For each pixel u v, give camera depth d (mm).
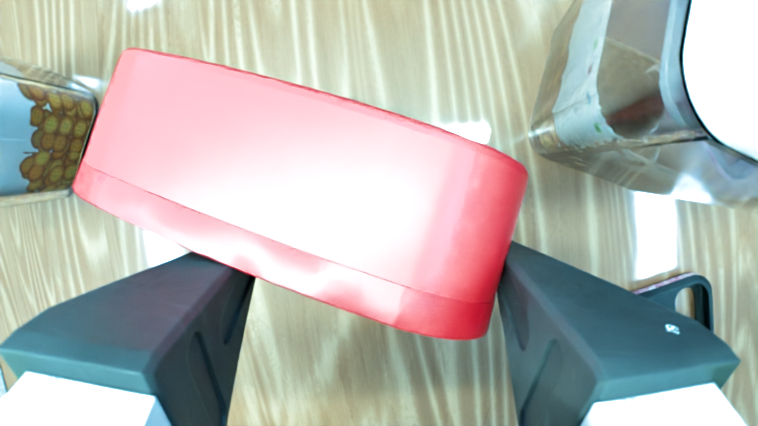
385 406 204
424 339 197
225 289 75
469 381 197
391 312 78
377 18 183
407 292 78
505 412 197
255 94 80
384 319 78
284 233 80
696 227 173
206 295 67
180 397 54
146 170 83
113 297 62
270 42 191
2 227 230
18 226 227
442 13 179
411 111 186
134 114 84
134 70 84
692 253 175
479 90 181
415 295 78
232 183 80
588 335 56
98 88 207
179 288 68
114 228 214
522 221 185
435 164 78
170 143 82
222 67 82
